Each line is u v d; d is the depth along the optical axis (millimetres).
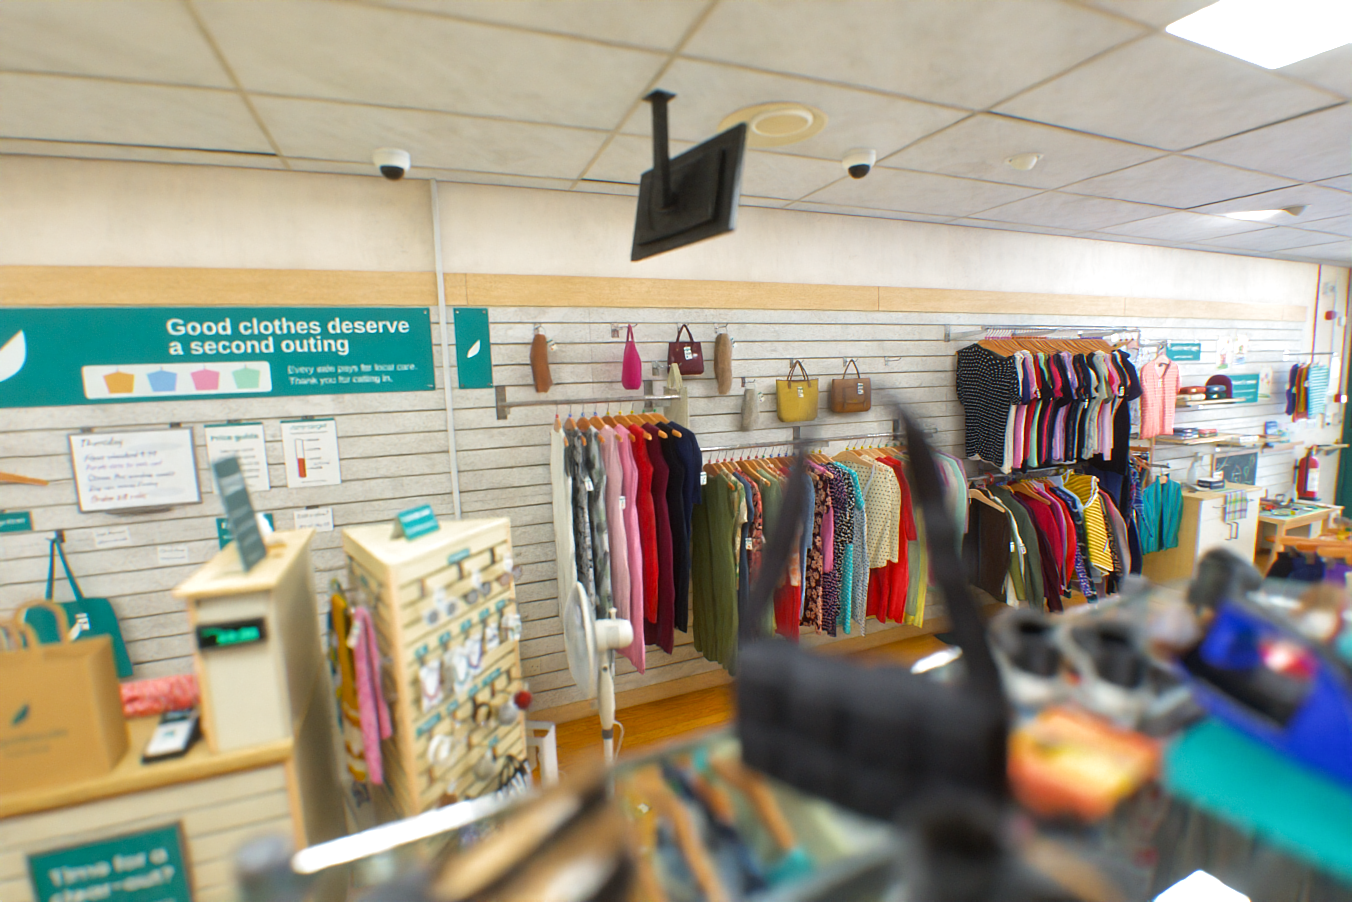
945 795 598
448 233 2810
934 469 619
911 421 622
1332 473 6318
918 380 3942
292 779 1563
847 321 3683
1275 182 3079
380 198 2688
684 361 3201
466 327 2863
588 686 2151
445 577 1776
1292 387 5551
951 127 2314
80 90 1765
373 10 1468
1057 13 1559
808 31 1631
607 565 2731
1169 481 4545
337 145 2302
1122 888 522
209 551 2567
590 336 3099
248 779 1527
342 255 2656
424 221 2766
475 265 2870
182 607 2549
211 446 2525
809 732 673
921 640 4110
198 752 1510
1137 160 2724
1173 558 4811
